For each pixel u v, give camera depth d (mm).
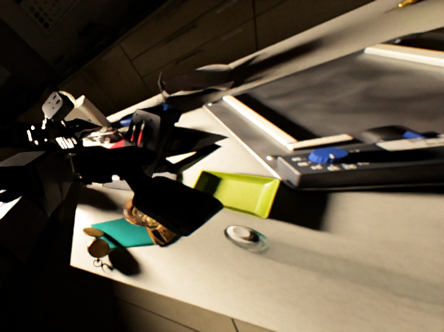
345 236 173
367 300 147
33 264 1147
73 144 279
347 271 161
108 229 355
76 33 1392
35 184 102
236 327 523
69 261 1065
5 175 105
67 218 1329
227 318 544
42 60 1682
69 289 948
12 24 1413
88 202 446
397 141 158
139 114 161
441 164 138
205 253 234
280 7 873
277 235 203
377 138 174
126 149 187
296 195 213
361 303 148
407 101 198
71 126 329
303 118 253
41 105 1534
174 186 117
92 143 631
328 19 882
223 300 198
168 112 138
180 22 996
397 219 161
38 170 103
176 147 166
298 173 188
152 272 259
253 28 965
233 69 414
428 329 127
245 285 194
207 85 425
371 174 164
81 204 459
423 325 128
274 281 183
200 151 193
